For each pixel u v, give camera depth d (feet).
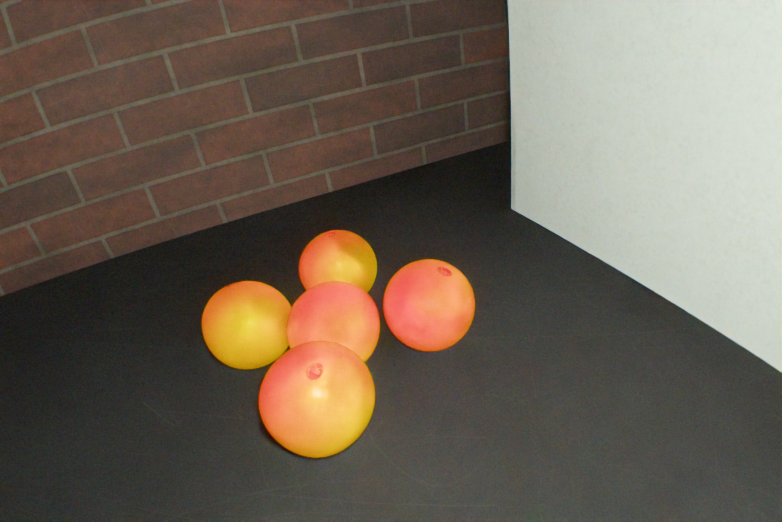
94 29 1.926
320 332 1.070
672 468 0.829
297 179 2.687
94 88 2.045
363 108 2.642
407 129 2.815
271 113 2.451
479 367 1.160
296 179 2.685
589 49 1.222
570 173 1.489
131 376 1.331
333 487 0.925
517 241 1.677
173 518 0.900
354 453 0.992
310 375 0.881
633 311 1.246
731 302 1.051
